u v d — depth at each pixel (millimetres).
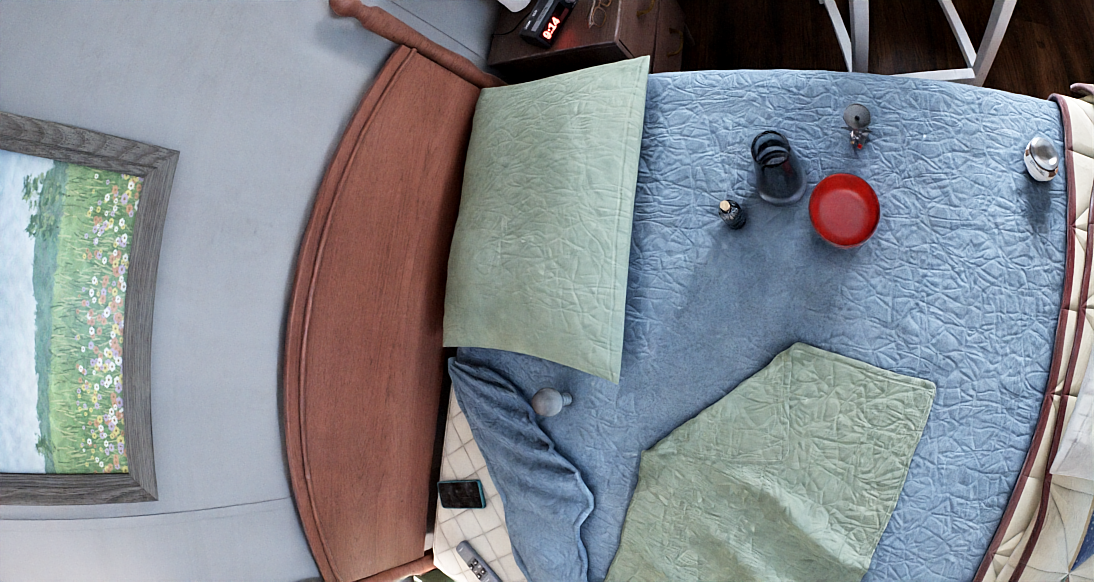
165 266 627
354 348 946
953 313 567
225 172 701
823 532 629
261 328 812
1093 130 368
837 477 646
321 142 865
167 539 618
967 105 550
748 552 703
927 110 598
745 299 782
